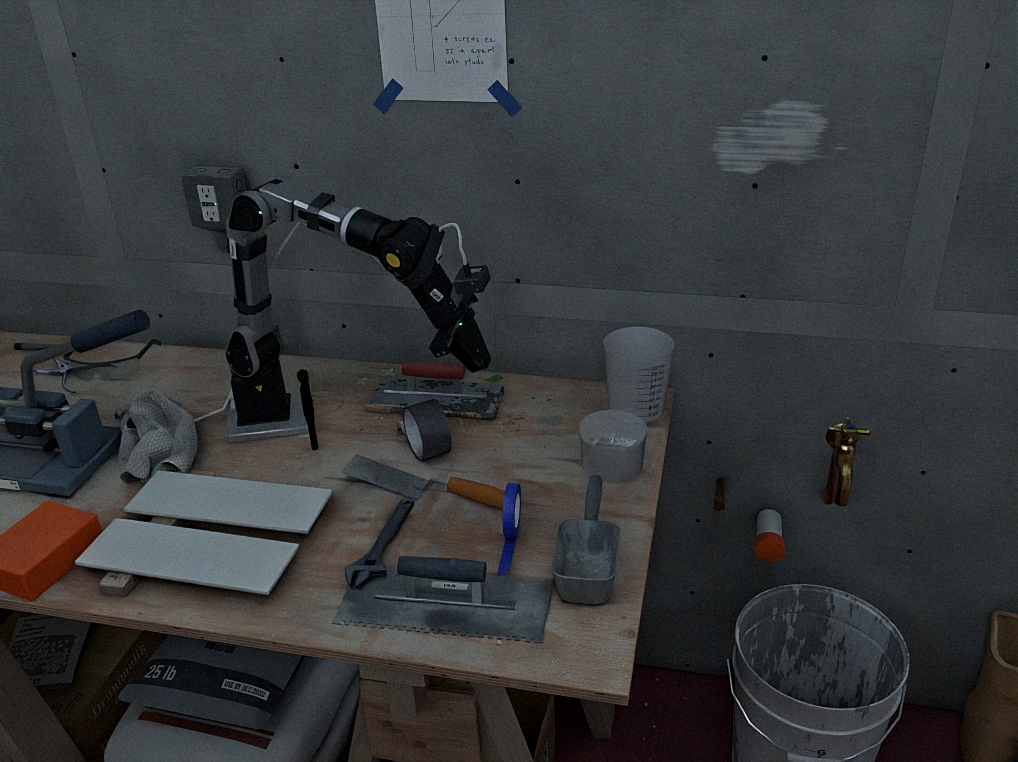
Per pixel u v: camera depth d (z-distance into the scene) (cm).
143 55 166.8
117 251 189.8
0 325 207.3
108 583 129.9
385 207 171.3
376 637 121.9
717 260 162.1
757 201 155.3
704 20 143.0
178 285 190.7
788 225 156.2
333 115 164.4
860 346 164.3
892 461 174.4
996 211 147.6
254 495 144.5
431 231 135.1
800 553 189.9
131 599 129.7
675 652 211.7
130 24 164.3
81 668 194.3
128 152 177.6
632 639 120.0
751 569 194.8
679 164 155.1
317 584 130.9
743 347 169.4
